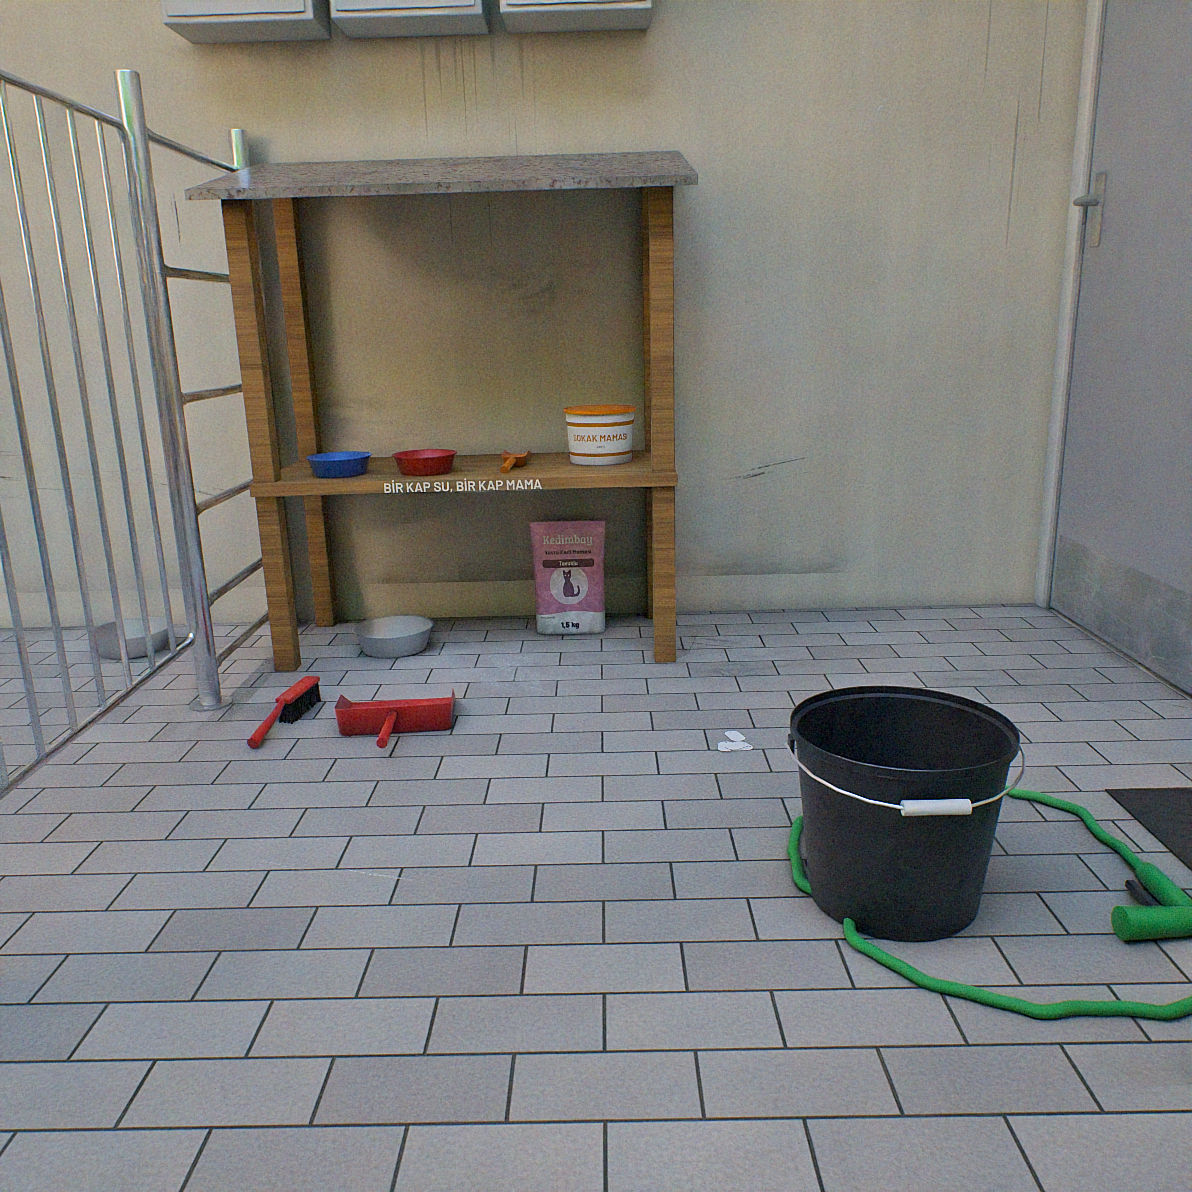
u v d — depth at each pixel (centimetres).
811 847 135.0
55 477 269.6
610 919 135.8
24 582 277.3
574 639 256.2
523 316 257.7
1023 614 266.3
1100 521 240.9
